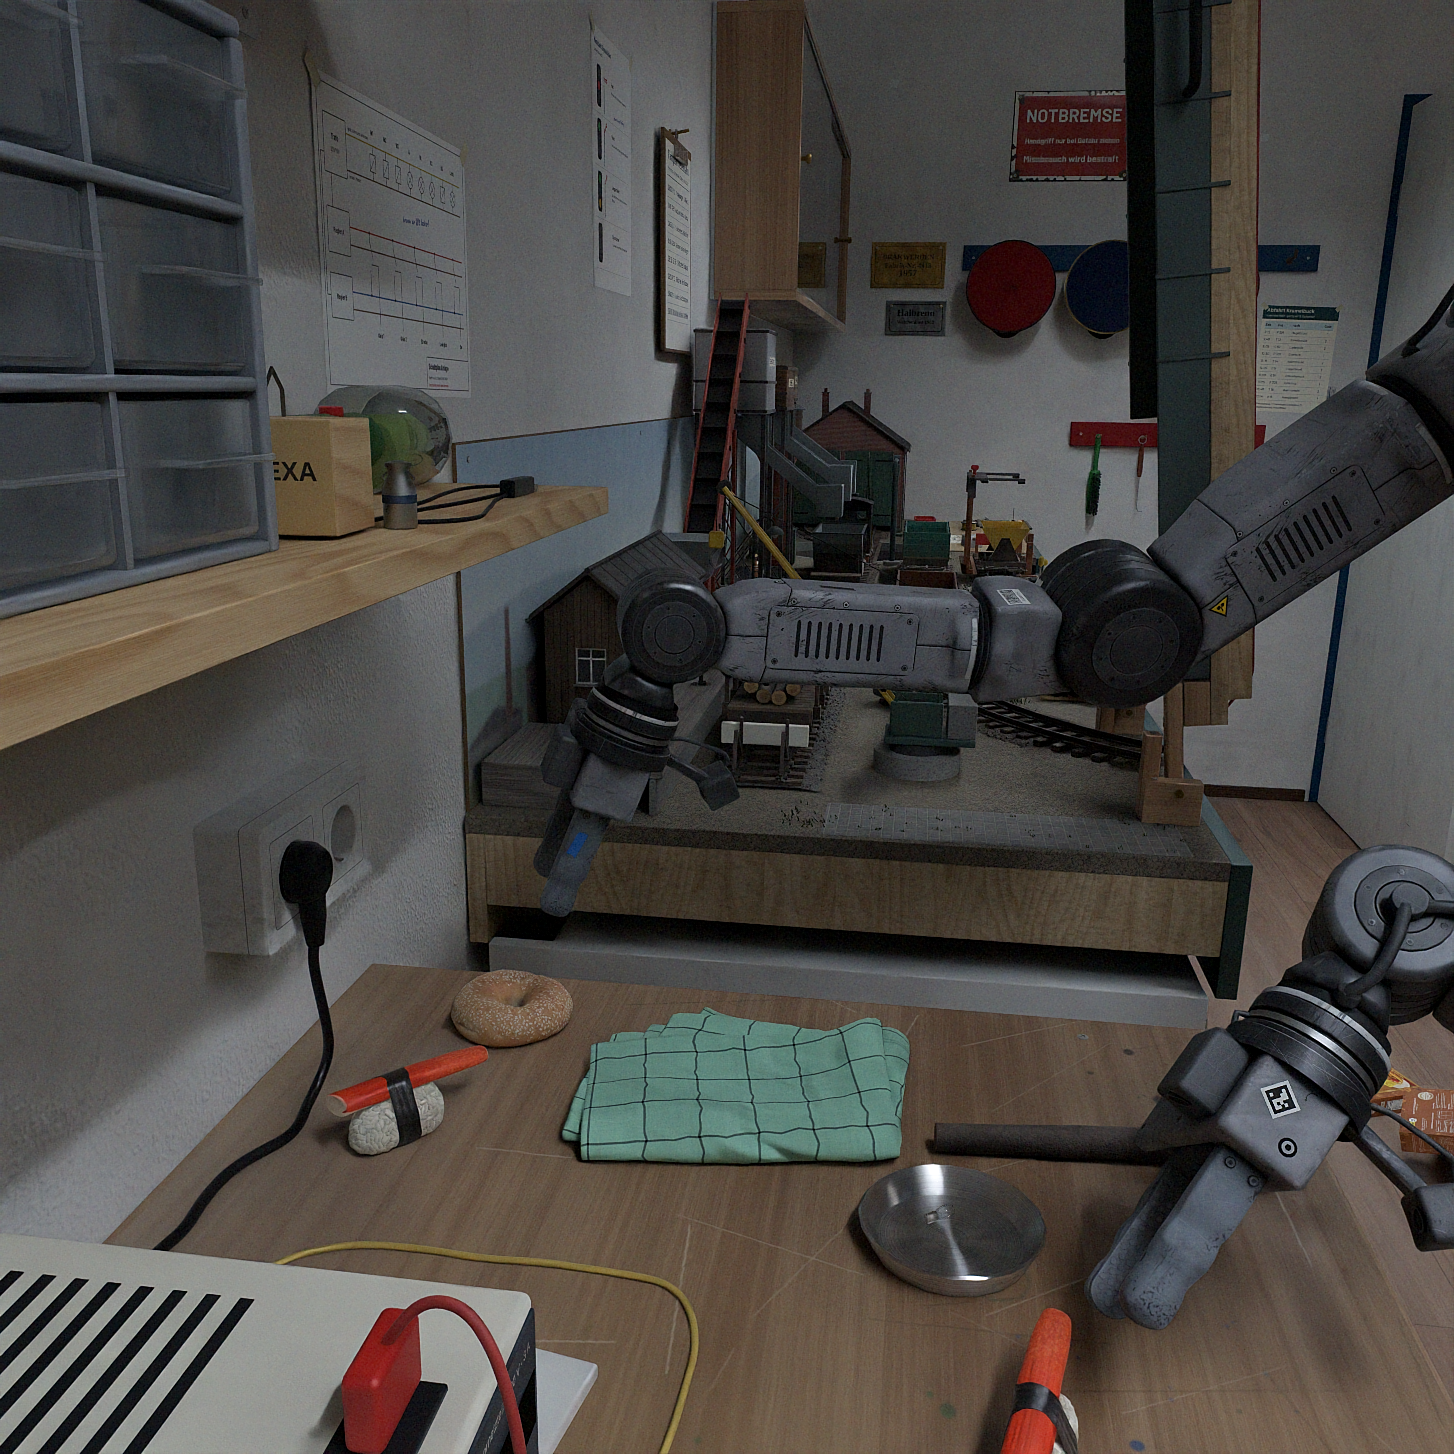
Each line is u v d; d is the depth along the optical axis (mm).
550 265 1423
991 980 1196
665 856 1208
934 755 1369
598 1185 748
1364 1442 572
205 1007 791
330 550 541
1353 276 3706
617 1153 763
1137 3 1220
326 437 558
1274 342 3779
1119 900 1155
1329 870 3508
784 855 1191
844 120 3798
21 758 615
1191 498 1169
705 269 2389
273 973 875
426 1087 794
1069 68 3678
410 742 1094
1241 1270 683
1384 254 3674
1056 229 3789
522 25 1287
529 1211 723
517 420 1336
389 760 1052
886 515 3652
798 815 1241
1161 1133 641
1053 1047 912
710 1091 812
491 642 1273
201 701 769
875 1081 813
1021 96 3706
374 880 1034
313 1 860
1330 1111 567
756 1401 590
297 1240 696
